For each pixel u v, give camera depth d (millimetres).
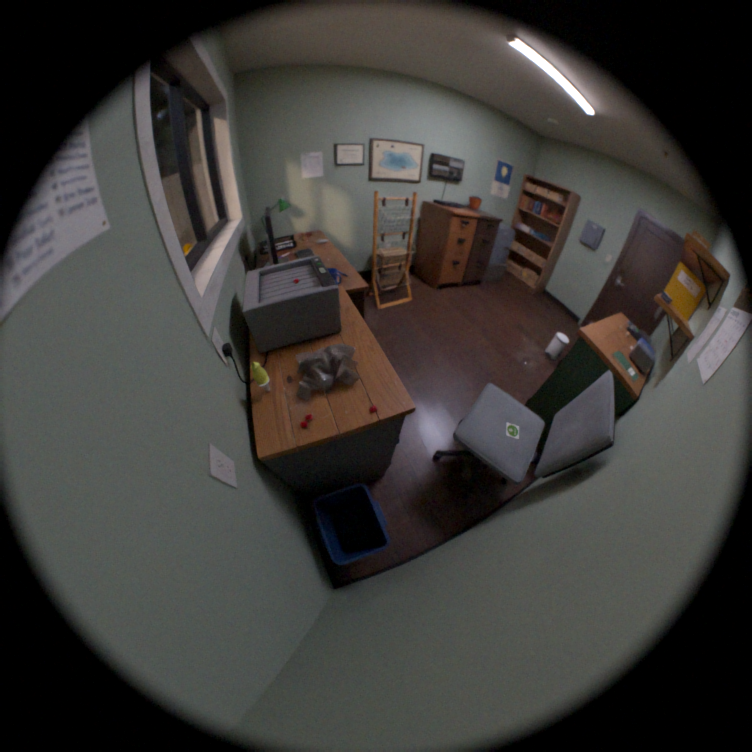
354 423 694
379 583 722
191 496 269
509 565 355
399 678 126
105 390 149
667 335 935
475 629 188
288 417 698
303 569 620
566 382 1127
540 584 209
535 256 2707
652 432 307
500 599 239
